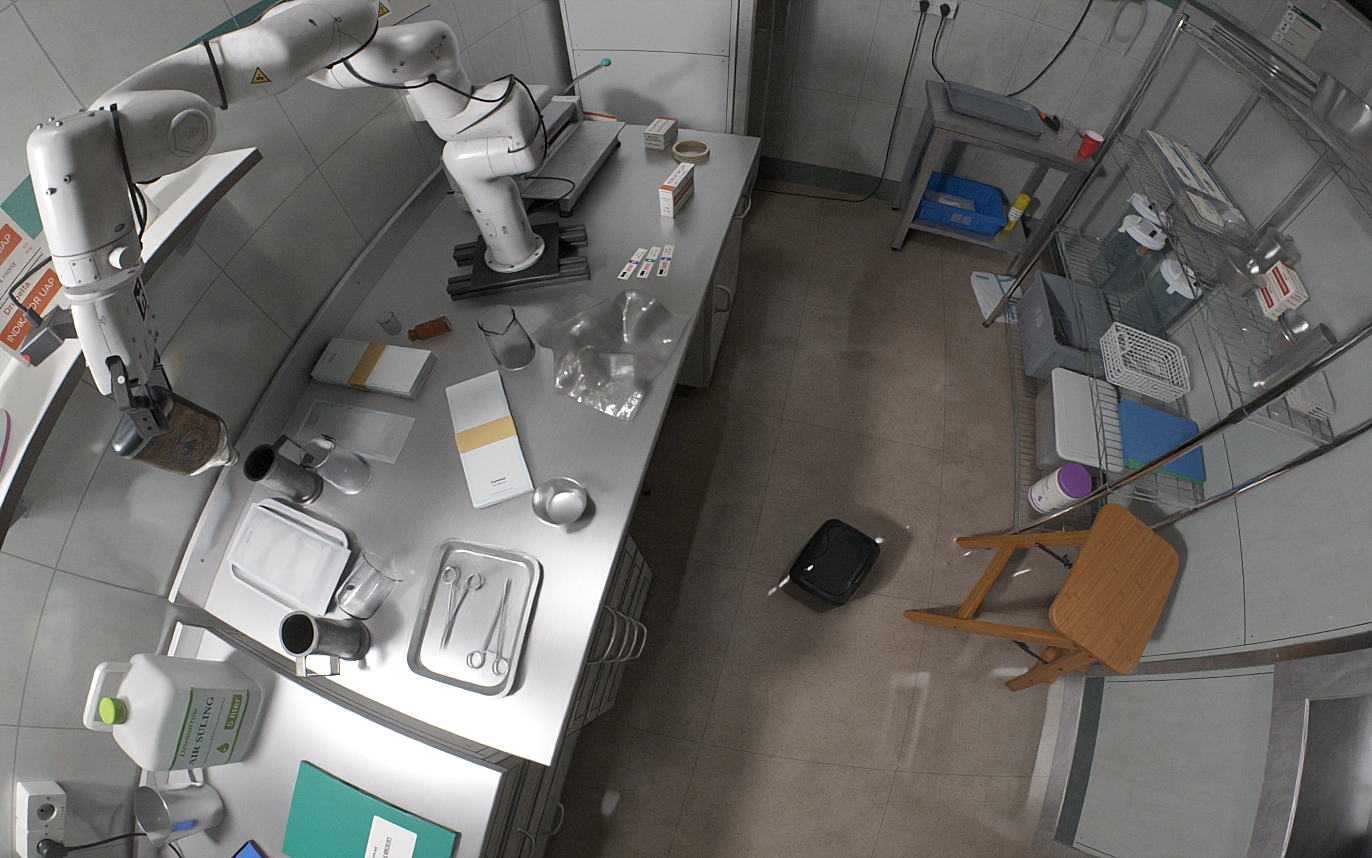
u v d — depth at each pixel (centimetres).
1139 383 118.4
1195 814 67.1
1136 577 95.0
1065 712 134.7
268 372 83.1
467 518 80.2
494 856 71.7
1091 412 145.1
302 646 60.6
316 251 86.6
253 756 60.3
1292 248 70.6
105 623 49.7
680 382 181.1
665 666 148.7
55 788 30.5
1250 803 54.6
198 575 68.9
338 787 59.0
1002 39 147.7
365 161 90.1
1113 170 164.4
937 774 130.6
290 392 87.4
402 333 97.6
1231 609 85.4
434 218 114.4
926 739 136.3
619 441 86.6
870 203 245.2
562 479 79.3
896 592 158.7
